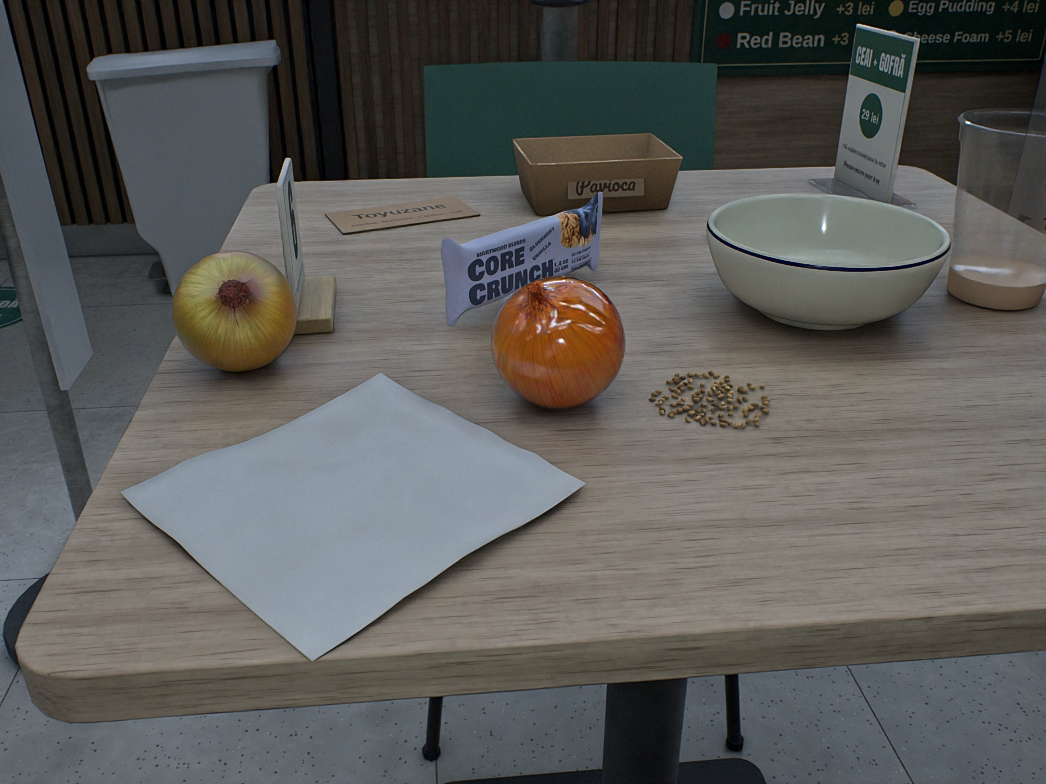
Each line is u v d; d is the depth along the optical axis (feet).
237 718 4.324
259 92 8.134
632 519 1.491
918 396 1.850
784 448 1.679
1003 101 10.029
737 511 1.509
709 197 3.045
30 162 3.706
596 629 1.269
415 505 1.479
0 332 8.099
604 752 2.985
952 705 4.388
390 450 1.633
